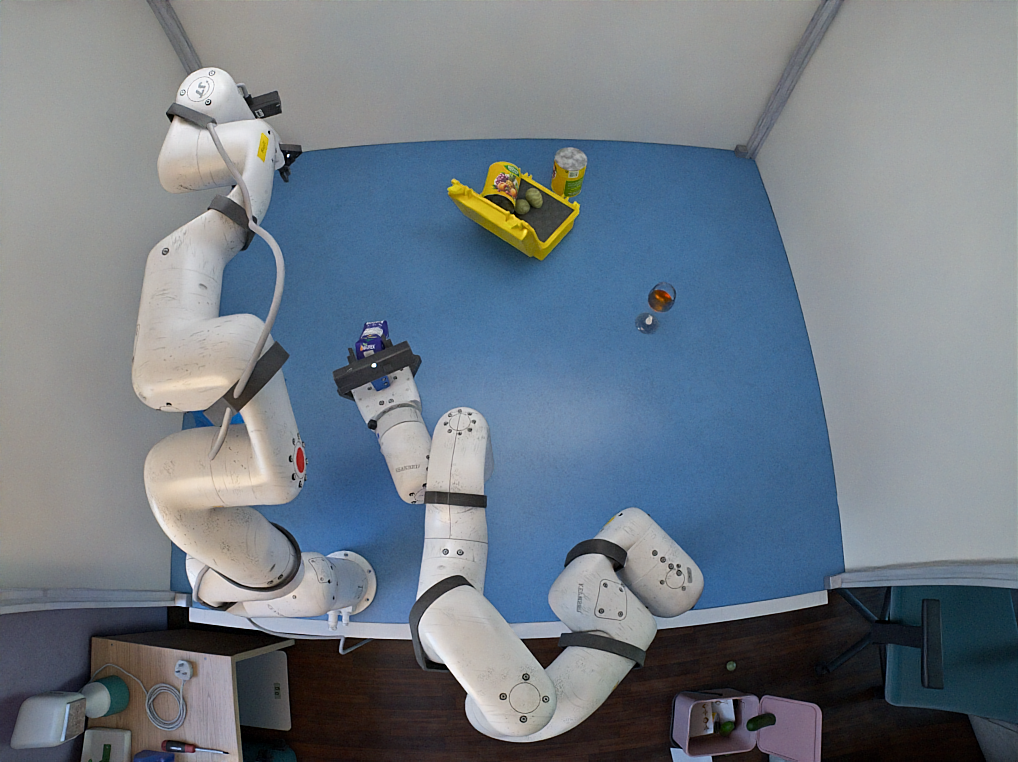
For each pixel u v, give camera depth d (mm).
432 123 1276
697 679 1668
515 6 944
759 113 1193
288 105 1170
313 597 697
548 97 1198
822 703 1609
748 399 1106
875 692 1584
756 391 1112
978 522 632
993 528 607
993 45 588
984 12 600
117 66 752
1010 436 584
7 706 937
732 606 972
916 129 711
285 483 493
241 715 1600
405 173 1300
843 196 952
